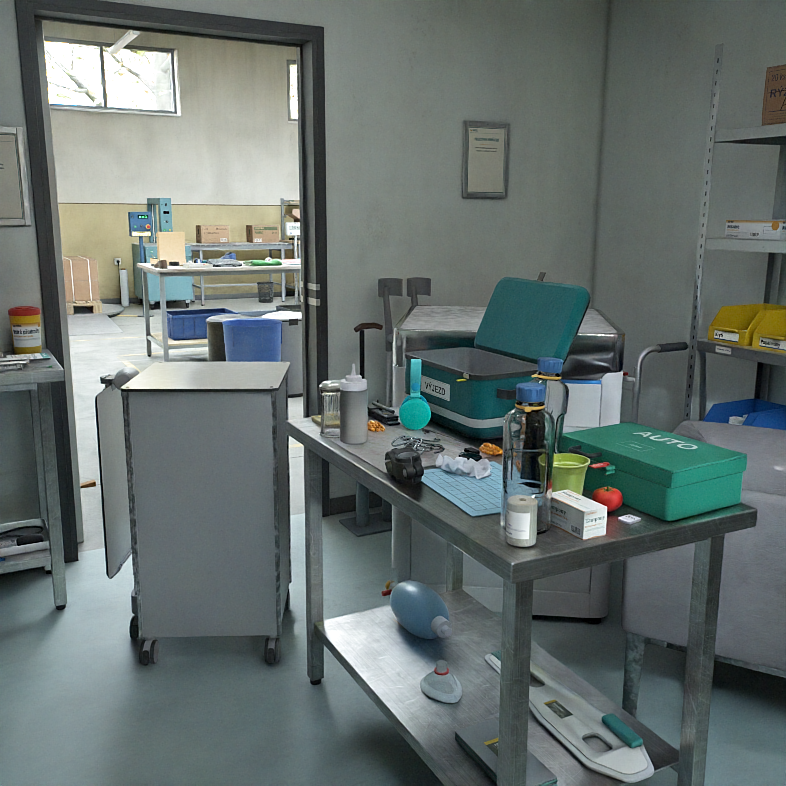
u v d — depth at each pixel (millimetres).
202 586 2581
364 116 3603
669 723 2348
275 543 2555
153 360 7734
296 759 2183
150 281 11327
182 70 11935
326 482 3837
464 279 3988
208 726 2319
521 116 3964
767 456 2525
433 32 3678
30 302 3136
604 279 4271
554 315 2294
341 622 2467
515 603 1511
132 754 2204
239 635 2619
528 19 3883
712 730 2321
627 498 1705
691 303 3787
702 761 1840
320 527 2417
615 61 4072
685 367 3852
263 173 12738
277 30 3355
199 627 2609
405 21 3609
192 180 12276
